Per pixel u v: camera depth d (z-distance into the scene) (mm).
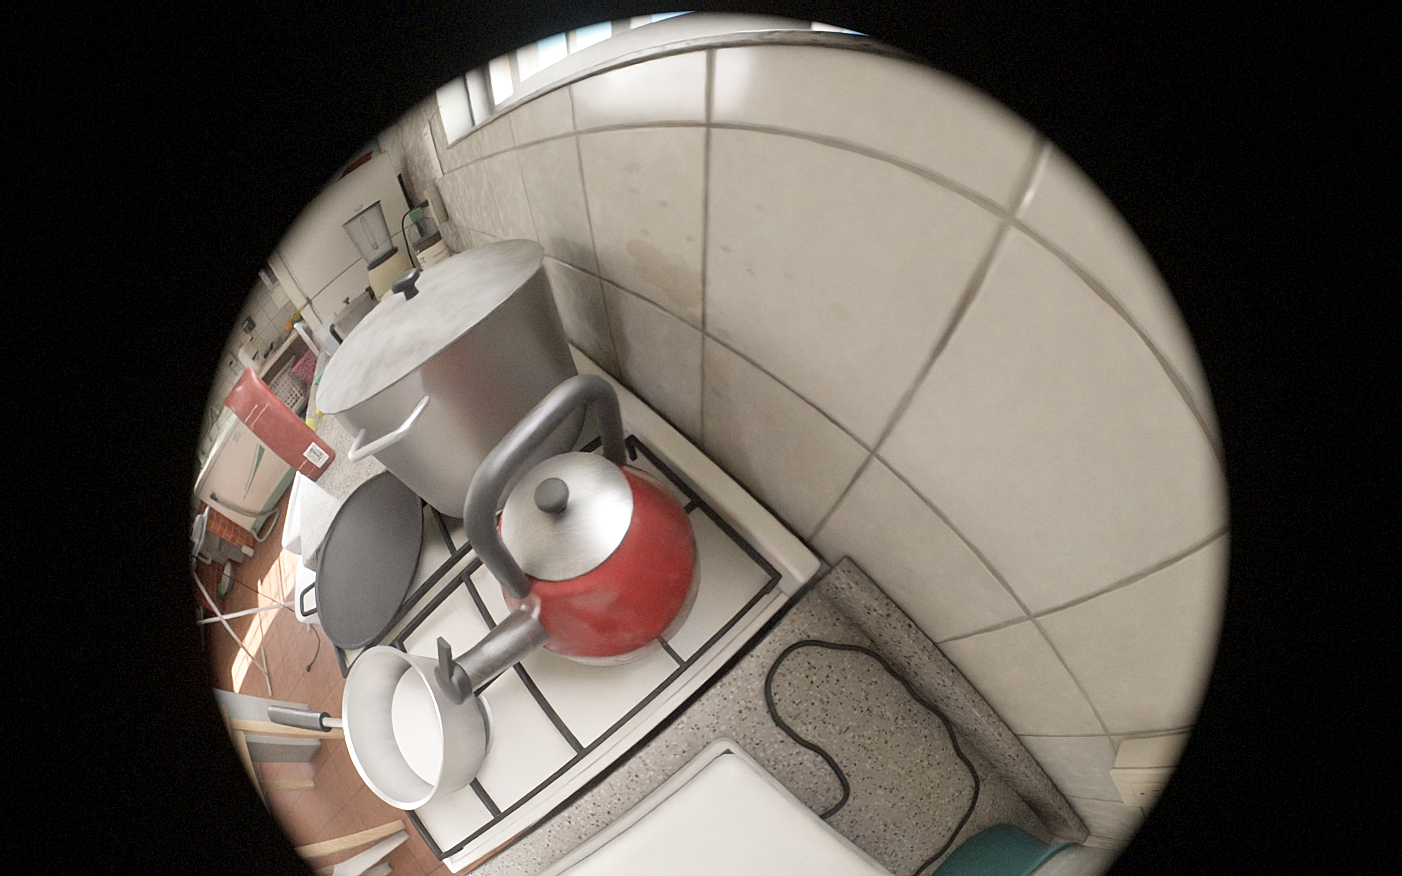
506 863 206
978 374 109
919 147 55
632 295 258
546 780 239
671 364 296
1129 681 92
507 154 186
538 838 225
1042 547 126
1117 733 104
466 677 151
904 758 266
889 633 275
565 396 152
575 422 352
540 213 246
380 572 299
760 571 366
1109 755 113
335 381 156
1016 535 138
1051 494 109
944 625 232
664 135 110
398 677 252
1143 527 69
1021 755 206
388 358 158
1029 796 210
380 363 156
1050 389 85
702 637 337
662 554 228
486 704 295
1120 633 94
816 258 128
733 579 362
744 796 171
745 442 296
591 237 230
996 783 242
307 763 710
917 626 264
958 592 200
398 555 309
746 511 326
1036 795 198
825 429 211
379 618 278
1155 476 57
